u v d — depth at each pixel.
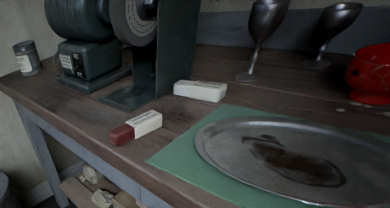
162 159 0.418
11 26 1.093
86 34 0.630
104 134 0.529
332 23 0.487
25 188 1.638
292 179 0.327
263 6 0.467
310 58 0.589
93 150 0.550
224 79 0.603
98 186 1.435
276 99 0.489
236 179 0.333
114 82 0.745
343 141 0.357
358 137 0.346
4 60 1.150
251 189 0.331
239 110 0.480
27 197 1.674
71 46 0.705
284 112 0.451
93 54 0.683
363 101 0.421
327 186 0.307
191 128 0.469
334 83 0.488
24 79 0.978
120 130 0.472
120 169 0.485
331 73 0.518
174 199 0.381
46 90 0.823
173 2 0.475
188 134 0.456
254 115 0.457
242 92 0.538
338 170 0.322
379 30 0.506
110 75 0.734
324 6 0.566
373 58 0.432
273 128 0.415
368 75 0.384
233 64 0.659
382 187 0.291
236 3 0.706
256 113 0.460
